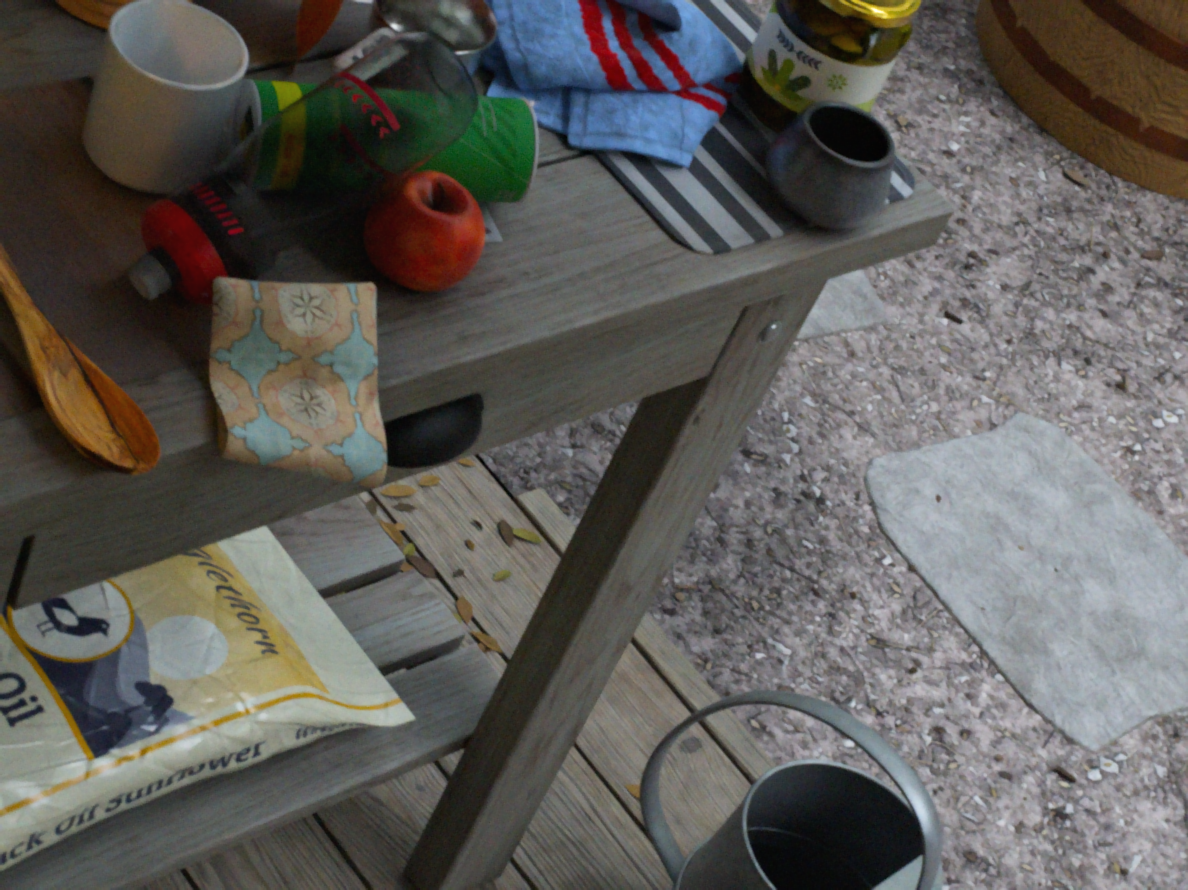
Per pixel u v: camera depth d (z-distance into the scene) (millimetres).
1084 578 3002
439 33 1806
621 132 1776
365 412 1533
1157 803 2796
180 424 1477
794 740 2682
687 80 1805
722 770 2619
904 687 2789
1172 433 3255
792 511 2921
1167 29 3427
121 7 1567
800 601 2826
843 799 2369
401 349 1581
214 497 1609
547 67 1778
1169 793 2812
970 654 2858
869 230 1825
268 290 1513
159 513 1582
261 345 1509
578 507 2811
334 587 2348
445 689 2302
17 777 1970
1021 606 2932
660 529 2075
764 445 2982
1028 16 3584
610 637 2174
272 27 1758
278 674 2127
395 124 1542
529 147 1649
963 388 3177
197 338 1527
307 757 2199
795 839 2429
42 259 1529
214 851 2118
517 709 2208
